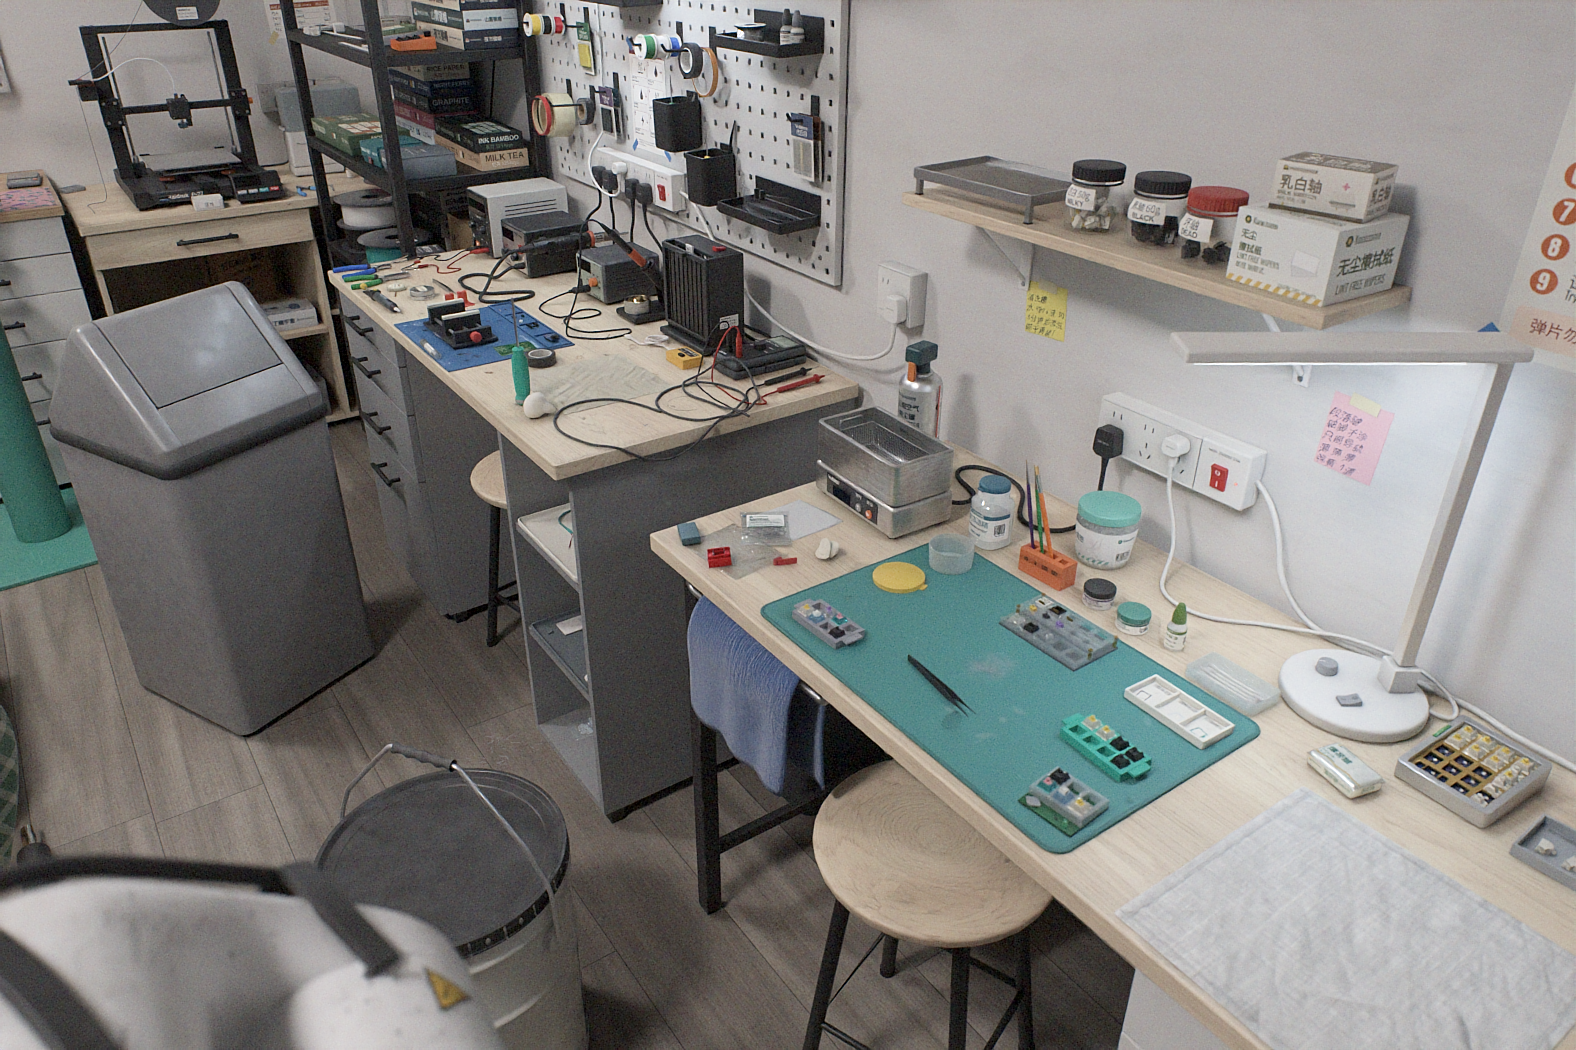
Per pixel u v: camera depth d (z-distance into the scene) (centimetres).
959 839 142.3
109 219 304.9
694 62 201.6
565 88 260.5
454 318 214.5
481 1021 40.6
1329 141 118.9
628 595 188.1
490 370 202.5
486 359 206.5
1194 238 120.2
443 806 155.9
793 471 198.6
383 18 280.0
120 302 358.3
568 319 219.2
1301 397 129.7
